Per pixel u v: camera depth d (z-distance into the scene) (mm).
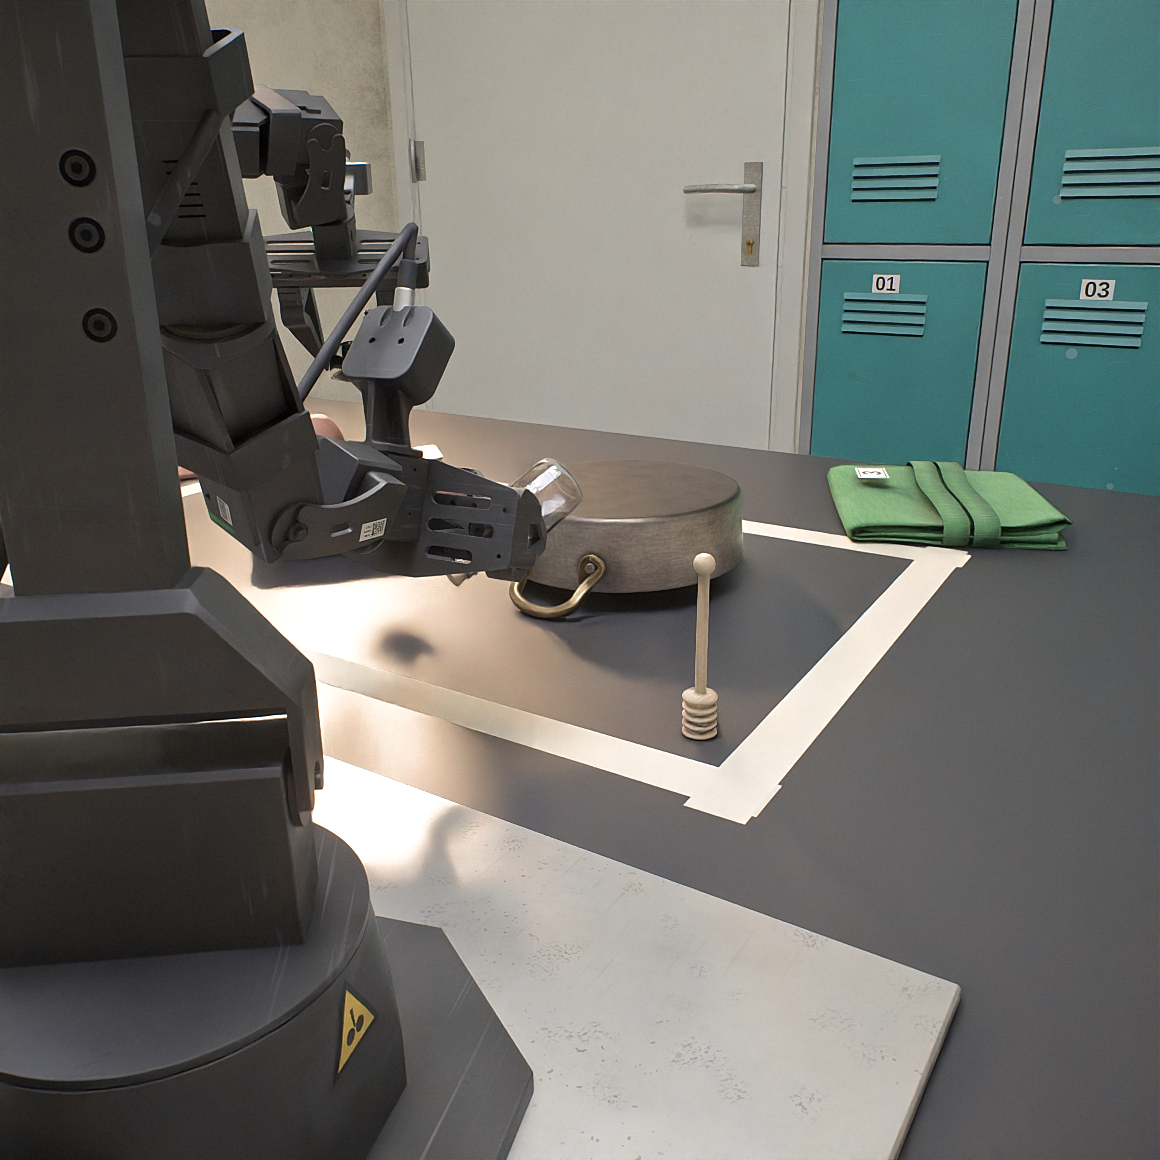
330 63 2369
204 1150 272
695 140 2127
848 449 1647
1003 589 817
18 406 257
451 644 734
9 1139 267
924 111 1442
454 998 383
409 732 613
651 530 760
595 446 1312
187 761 289
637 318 2323
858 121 1493
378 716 633
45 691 272
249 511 452
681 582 778
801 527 978
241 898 297
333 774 552
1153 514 997
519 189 2393
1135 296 1367
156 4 323
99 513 266
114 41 249
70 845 285
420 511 566
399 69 2464
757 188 2080
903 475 1087
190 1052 266
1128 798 534
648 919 437
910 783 551
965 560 882
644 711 633
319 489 479
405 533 557
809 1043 372
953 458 1560
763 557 899
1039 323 1440
